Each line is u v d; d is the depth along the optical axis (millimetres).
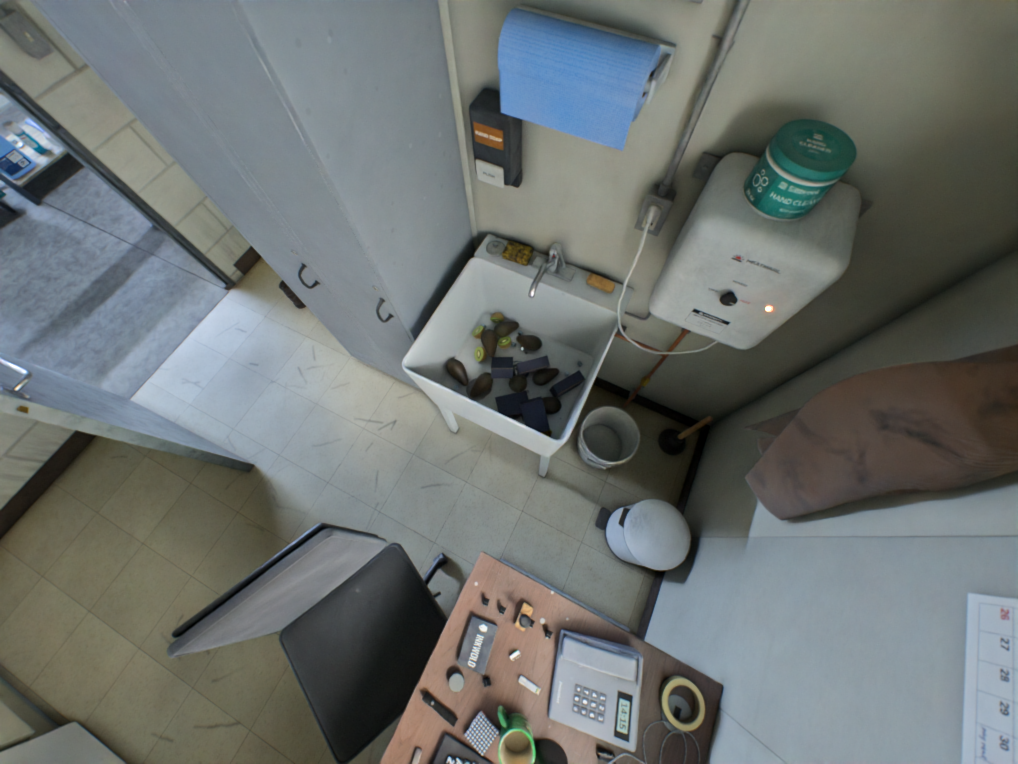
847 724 650
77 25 711
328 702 1190
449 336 1427
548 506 1845
